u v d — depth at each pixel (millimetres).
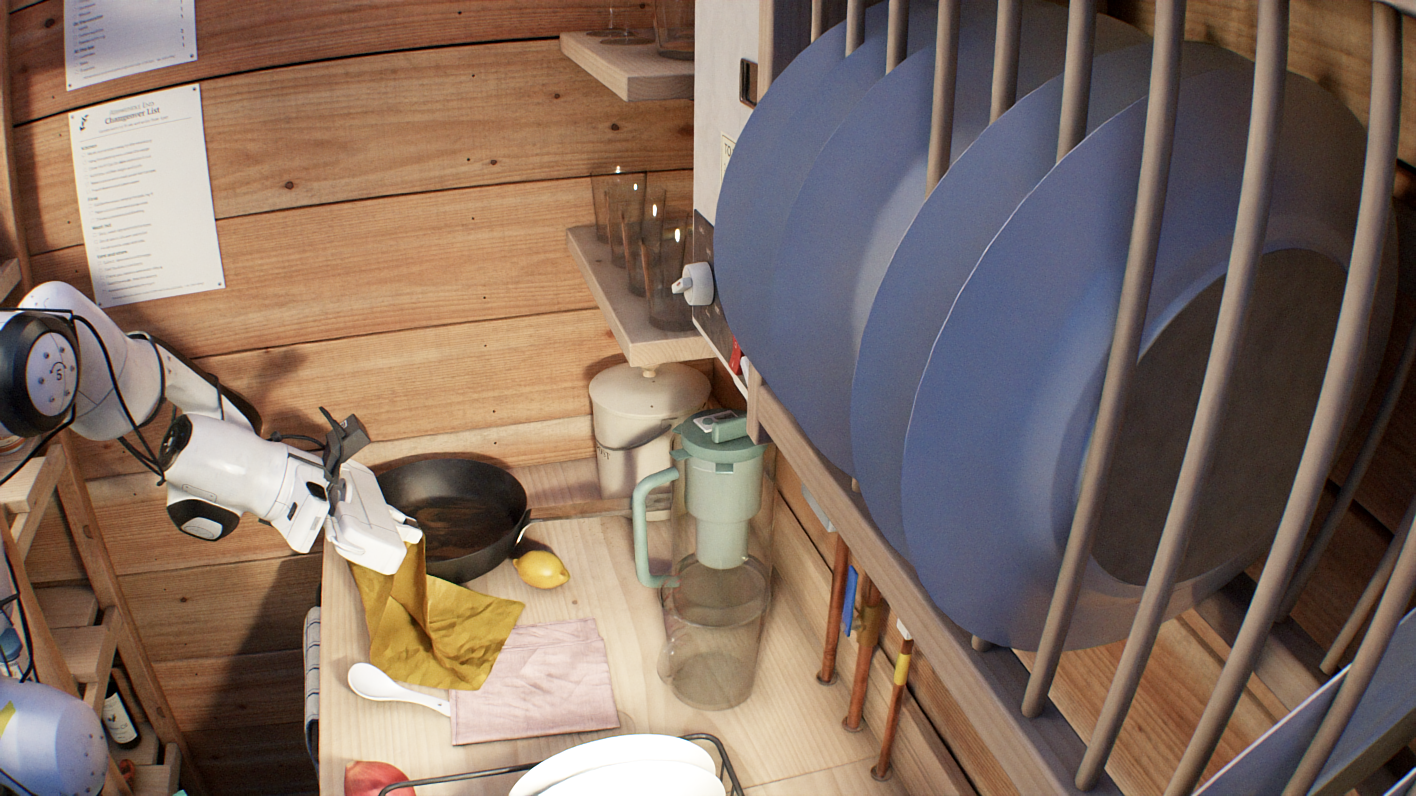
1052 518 323
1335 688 196
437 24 1193
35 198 1107
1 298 1031
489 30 1217
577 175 1346
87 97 1074
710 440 1104
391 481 1401
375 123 1230
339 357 1368
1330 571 434
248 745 1647
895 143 385
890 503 381
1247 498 345
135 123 1115
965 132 384
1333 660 350
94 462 1315
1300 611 458
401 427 1448
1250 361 303
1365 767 242
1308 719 204
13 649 1097
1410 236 338
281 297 1300
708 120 849
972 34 371
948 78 355
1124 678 290
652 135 1349
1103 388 290
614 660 1145
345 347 1364
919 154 388
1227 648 522
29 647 674
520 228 1359
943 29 347
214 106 1147
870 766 996
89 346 770
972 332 292
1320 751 199
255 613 1522
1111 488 316
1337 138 286
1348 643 346
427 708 1062
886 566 449
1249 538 361
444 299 1375
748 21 715
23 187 1092
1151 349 286
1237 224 221
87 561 1335
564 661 1135
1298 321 300
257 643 1549
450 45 1228
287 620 1546
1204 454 248
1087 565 342
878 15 442
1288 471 345
